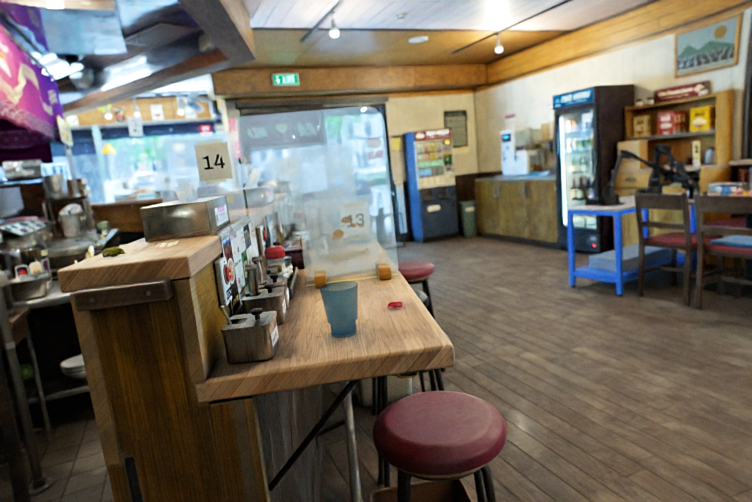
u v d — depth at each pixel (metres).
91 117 6.979
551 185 5.782
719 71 4.432
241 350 0.837
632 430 2.109
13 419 1.915
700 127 4.457
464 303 4.142
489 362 2.935
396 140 7.364
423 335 0.883
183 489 0.816
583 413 2.284
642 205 3.717
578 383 2.574
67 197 4.162
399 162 7.427
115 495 0.806
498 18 4.992
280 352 0.876
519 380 2.672
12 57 3.112
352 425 1.944
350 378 0.816
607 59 5.472
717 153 4.353
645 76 5.086
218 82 5.995
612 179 4.071
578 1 4.665
